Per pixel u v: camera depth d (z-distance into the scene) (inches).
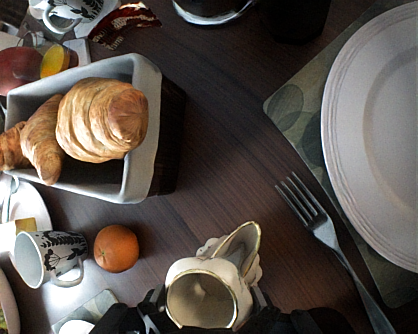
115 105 5.57
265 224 8.07
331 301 6.24
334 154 5.62
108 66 7.92
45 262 11.65
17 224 17.49
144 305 6.11
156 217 11.42
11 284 23.75
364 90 4.73
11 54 13.80
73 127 7.28
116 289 13.46
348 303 5.79
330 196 6.26
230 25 7.92
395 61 3.90
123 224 12.81
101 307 14.16
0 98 22.07
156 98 7.83
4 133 12.22
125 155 6.96
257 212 8.27
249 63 7.85
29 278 13.25
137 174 7.80
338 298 6.07
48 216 16.25
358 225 5.16
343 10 4.95
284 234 7.58
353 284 5.44
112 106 5.60
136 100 5.52
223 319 7.01
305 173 6.96
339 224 6.17
